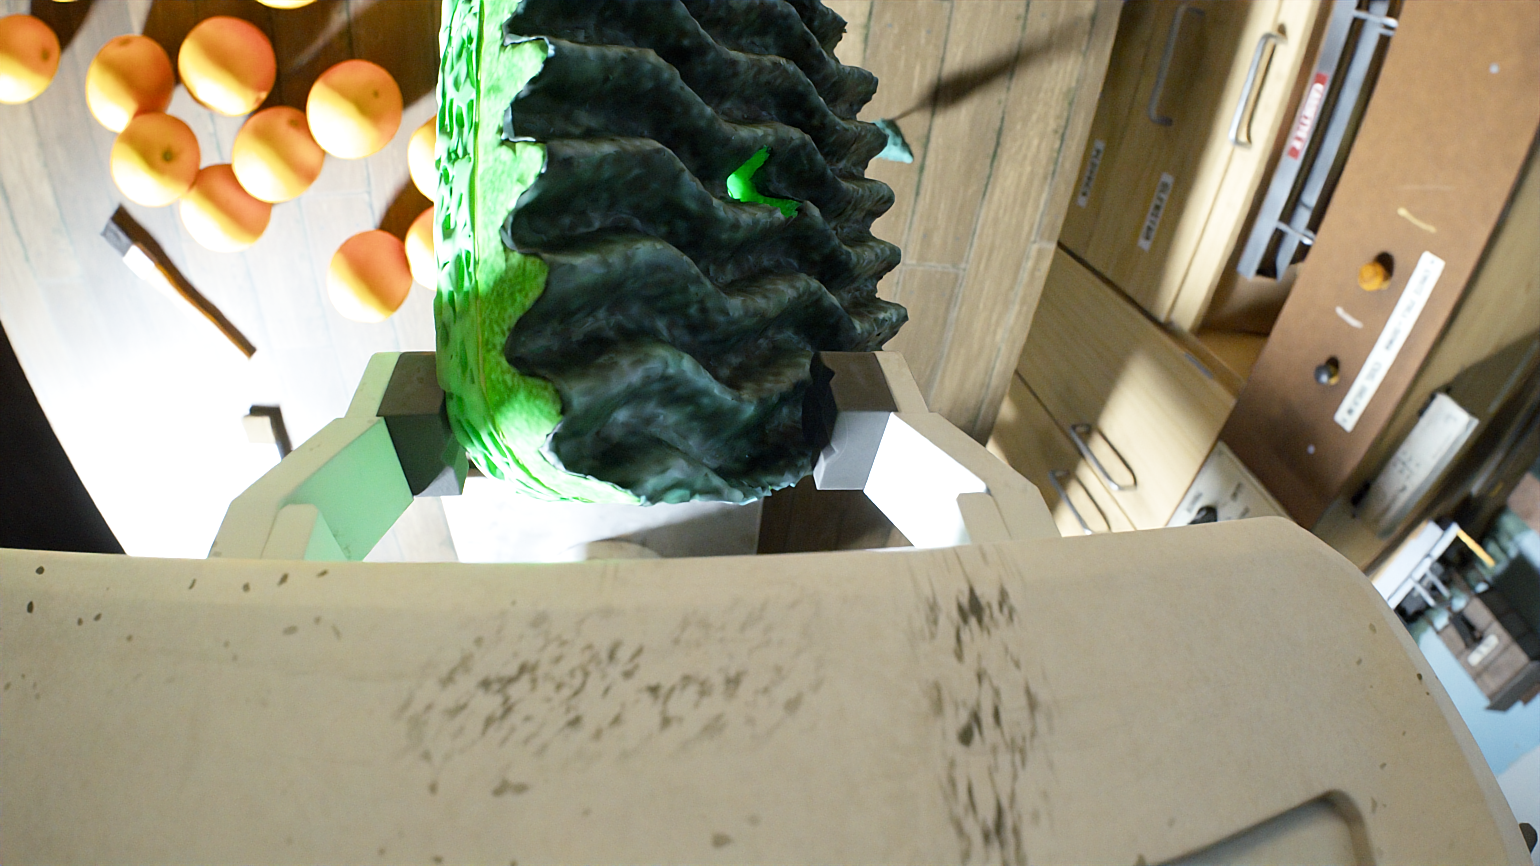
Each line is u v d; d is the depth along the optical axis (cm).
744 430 10.8
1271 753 5.5
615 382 8.1
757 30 11.9
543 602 5.9
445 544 65.9
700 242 10.2
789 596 6.3
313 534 6.9
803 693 5.6
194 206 35.0
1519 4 25.5
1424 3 33.3
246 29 31.0
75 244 38.4
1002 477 9.0
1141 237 75.8
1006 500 8.7
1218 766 5.4
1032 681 5.9
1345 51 50.4
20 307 39.7
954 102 46.1
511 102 7.6
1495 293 38.0
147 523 57.2
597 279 8.0
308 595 5.5
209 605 5.2
